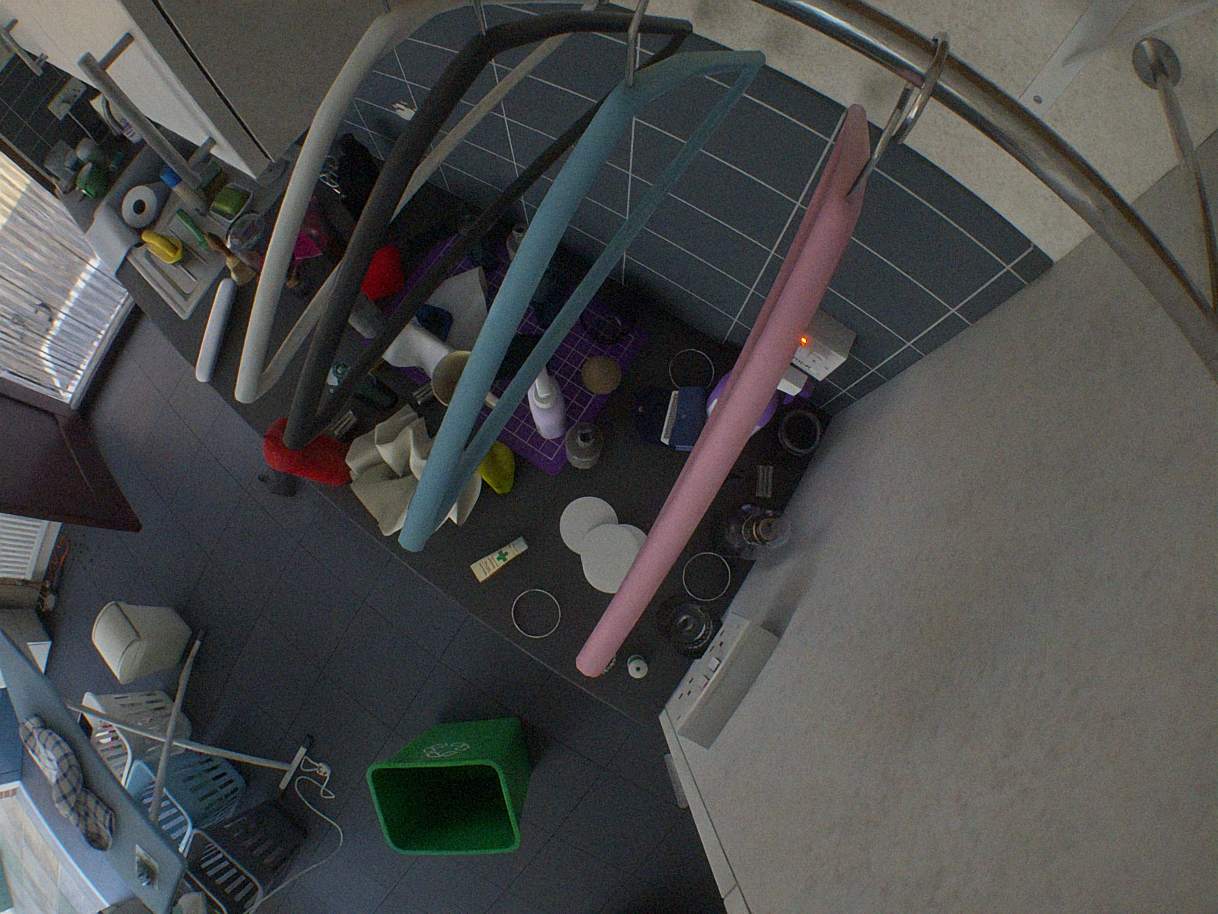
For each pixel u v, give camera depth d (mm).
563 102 580
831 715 353
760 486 850
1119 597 156
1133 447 187
